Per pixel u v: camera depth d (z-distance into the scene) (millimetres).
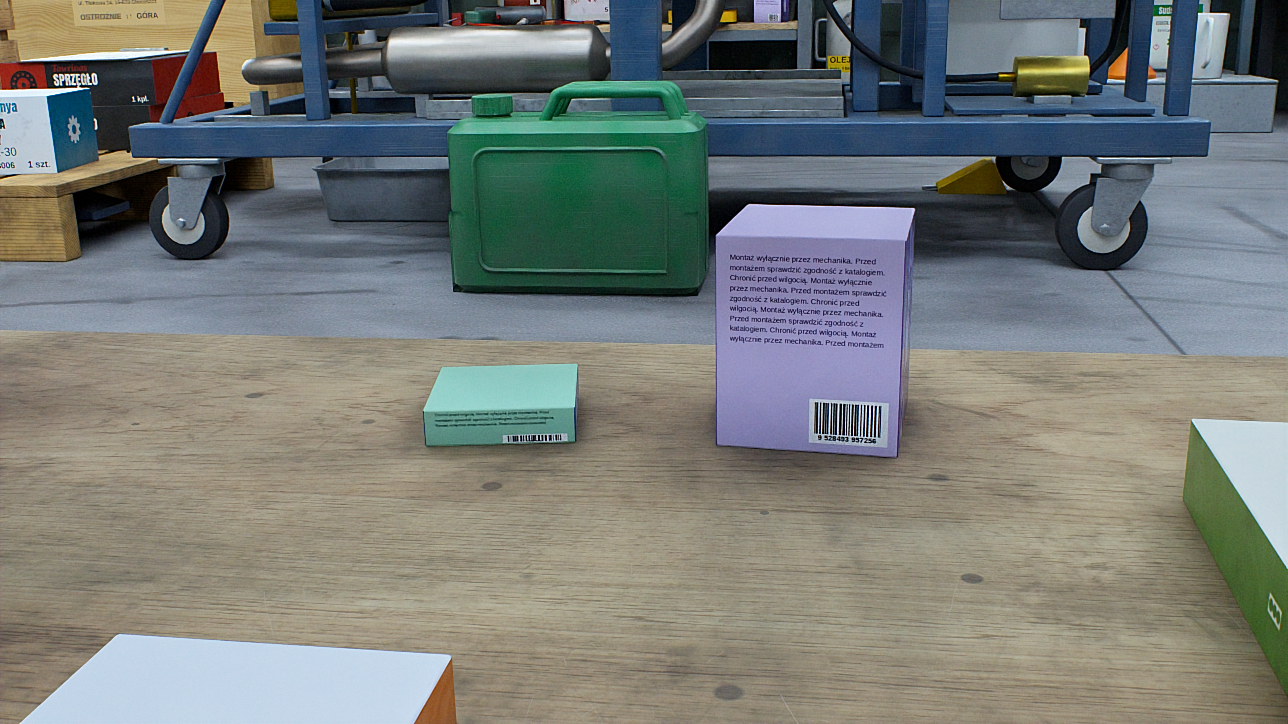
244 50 3782
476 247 1724
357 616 426
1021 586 437
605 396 651
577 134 1662
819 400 559
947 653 394
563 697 375
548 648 403
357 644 408
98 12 3817
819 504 510
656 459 563
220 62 3804
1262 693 368
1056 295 1675
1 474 561
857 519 495
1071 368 681
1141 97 2025
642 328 1555
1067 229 1801
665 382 672
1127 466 542
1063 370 678
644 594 437
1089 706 363
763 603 429
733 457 563
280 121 1974
